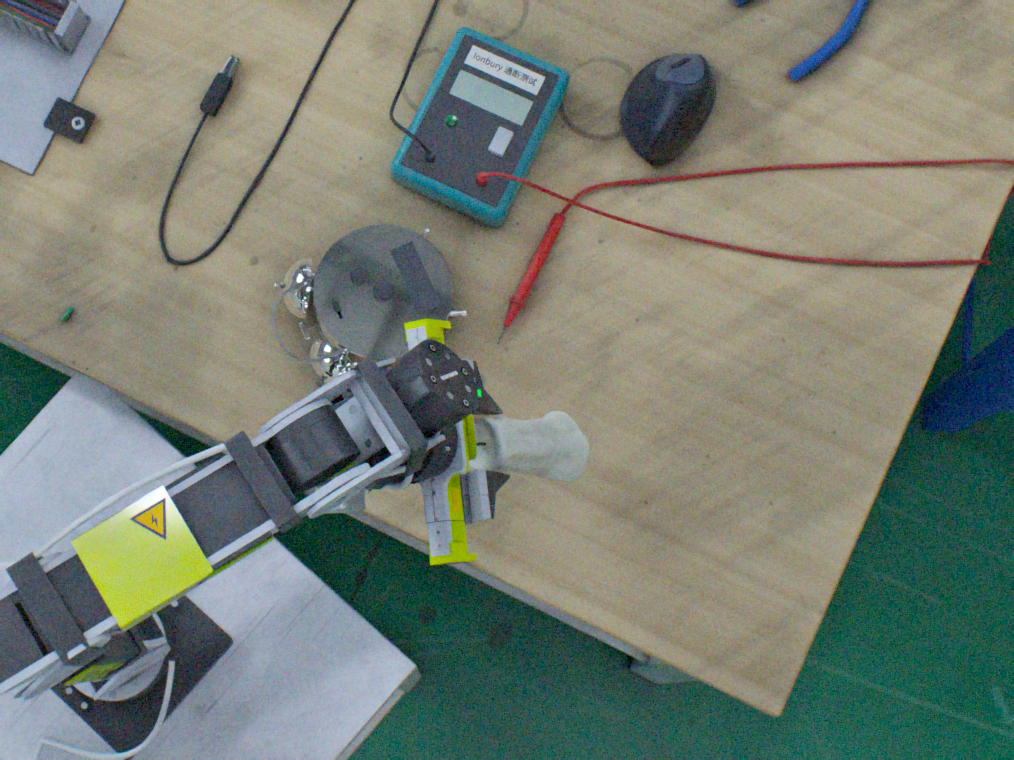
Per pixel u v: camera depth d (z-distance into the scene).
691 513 1.700
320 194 1.792
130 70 1.834
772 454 1.706
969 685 2.430
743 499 1.699
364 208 1.786
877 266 1.734
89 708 1.783
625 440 1.719
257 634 1.799
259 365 1.762
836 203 1.750
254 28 1.833
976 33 1.774
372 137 1.800
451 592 2.508
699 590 1.685
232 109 1.817
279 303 1.773
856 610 2.461
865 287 1.731
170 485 1.380
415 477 1.482
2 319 1.791
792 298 1.734
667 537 1.698
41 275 1.797
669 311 1.741
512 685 2.476
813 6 1.792
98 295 1.789
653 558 1.695
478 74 1.760
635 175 1.771
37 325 1.787
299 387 1.754
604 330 1.742
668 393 1.725
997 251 2.546
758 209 1.755
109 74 1.835
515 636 2.489
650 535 1.699
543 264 1.760
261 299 1.775
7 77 1.840
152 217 1.801
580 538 1.704
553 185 1.775
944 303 1.722
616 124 1.783
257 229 1.790
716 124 1.775
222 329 1.772
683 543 1.695
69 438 1.855
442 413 1.402
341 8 1.830
